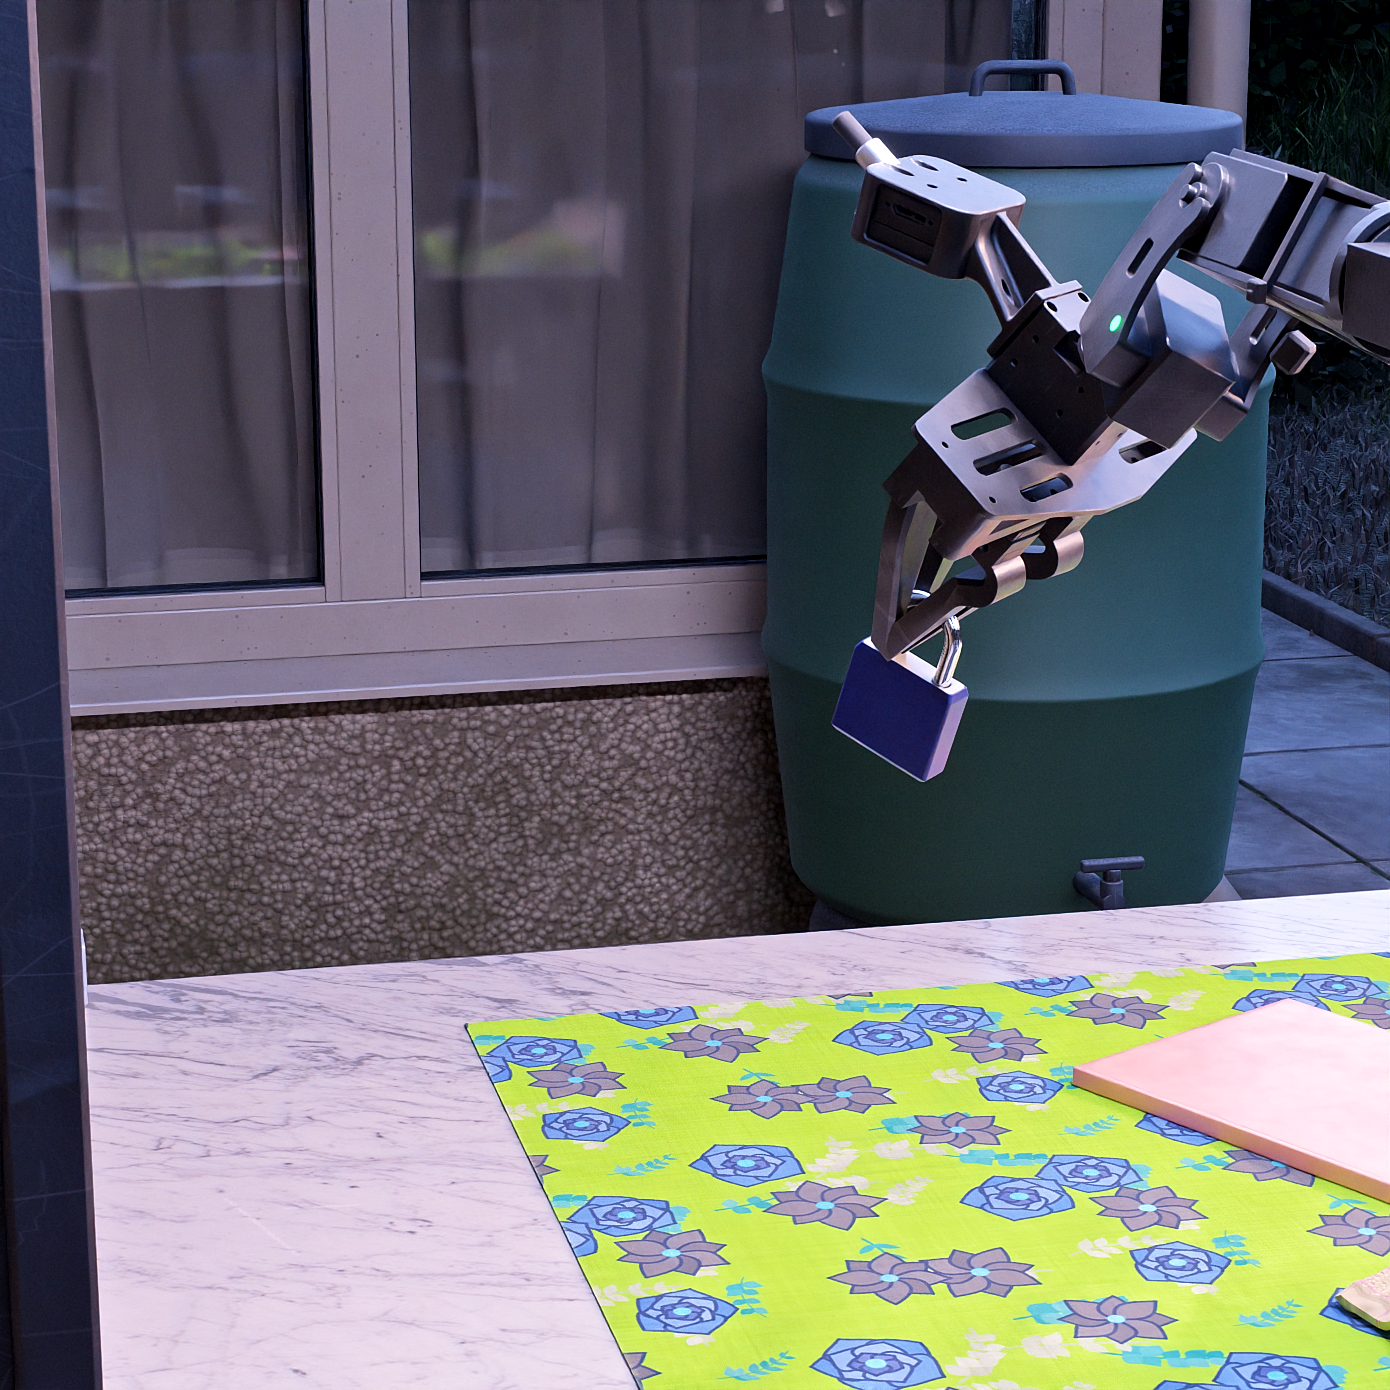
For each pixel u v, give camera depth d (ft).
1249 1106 5.387
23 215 1.742
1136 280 3.525
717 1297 4.743
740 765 12.082
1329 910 6.545
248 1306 4.727
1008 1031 5.843
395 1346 4.597
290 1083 5.609
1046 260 10.053
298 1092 5.567
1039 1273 4.823
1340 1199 5.093
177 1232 4.988
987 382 3.700
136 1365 4.539
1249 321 3.632
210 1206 5.086
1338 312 3.213
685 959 6.254
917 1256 4.884
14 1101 1.854
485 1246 4.934
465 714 11.788
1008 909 10.568
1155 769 10.512
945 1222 5.008
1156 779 10.528
